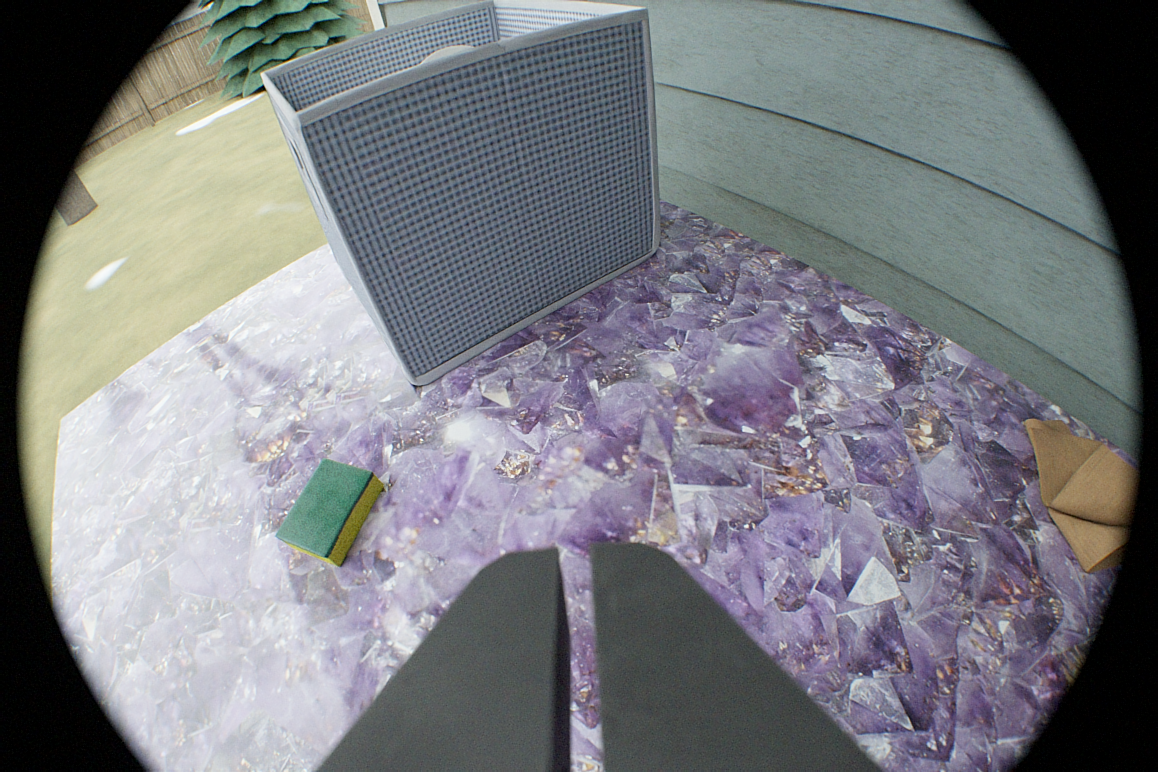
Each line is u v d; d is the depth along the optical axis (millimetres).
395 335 404
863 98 519
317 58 449
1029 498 310
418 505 375
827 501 337
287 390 480
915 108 475
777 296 485
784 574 309
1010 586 273
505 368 460
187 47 7441
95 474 438
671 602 73
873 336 436
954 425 362
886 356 418
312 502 359
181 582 346
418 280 386
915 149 503
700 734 50
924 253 576
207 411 477
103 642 312
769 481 354
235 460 426
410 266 374
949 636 263
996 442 345
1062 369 495
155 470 430
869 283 684
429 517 367
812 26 512
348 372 485
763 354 436
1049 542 286
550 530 350
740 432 385
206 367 528
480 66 305
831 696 255
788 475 355
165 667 299
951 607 274
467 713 56
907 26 426
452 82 301
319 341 526
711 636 65
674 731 51
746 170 740
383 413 442
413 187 334
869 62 486
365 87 270
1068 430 338
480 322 453
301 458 419
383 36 473
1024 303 494
